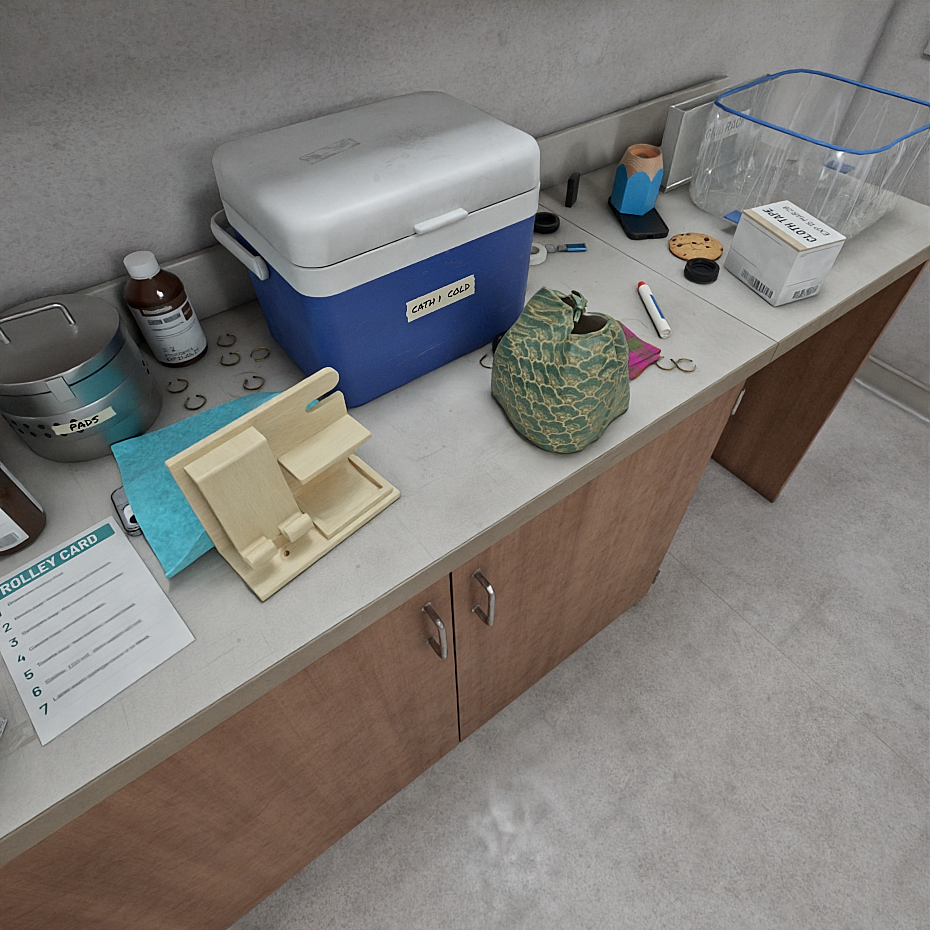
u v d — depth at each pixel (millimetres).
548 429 733
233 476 577
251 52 781
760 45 1387
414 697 946
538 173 755
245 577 638
